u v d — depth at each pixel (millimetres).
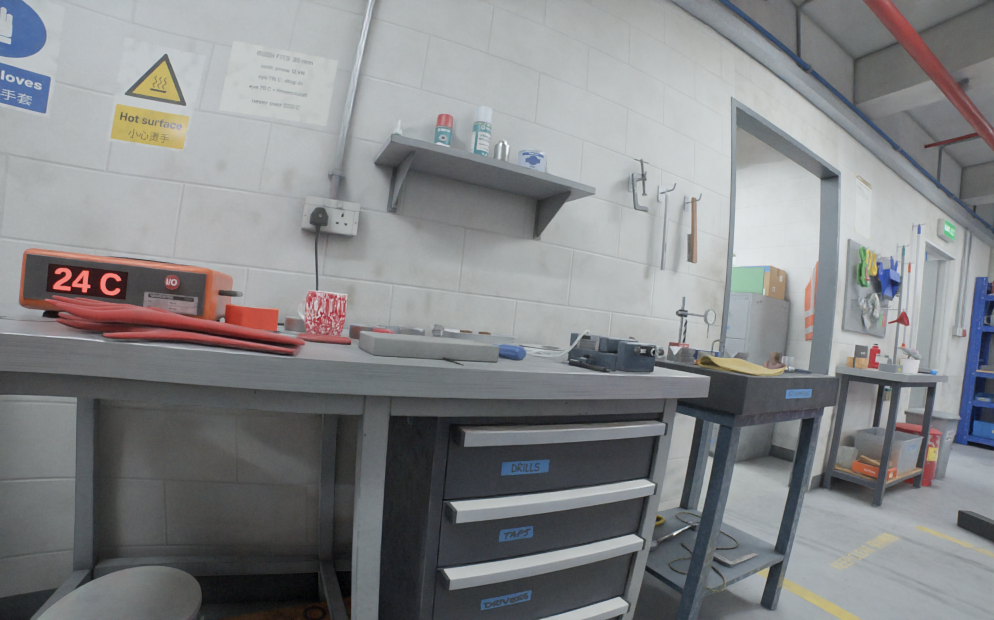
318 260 1176
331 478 1147
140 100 939
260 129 1081
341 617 908
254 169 1084
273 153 1102
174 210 1001
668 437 930
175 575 828
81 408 868
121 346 458
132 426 976
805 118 2239
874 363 2677
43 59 848
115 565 907
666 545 1369
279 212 1122
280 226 1126
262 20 1051
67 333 458
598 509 869
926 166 3257
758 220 3676
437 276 1326
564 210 1506
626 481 898
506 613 789
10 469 860
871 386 2858
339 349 712
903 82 2292
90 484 879
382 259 1252
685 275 1786
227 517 1088
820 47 2328
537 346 1262
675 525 1532
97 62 892
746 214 3796
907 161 3041
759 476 2792
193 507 1047
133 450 978
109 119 913
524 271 1451
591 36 1528
